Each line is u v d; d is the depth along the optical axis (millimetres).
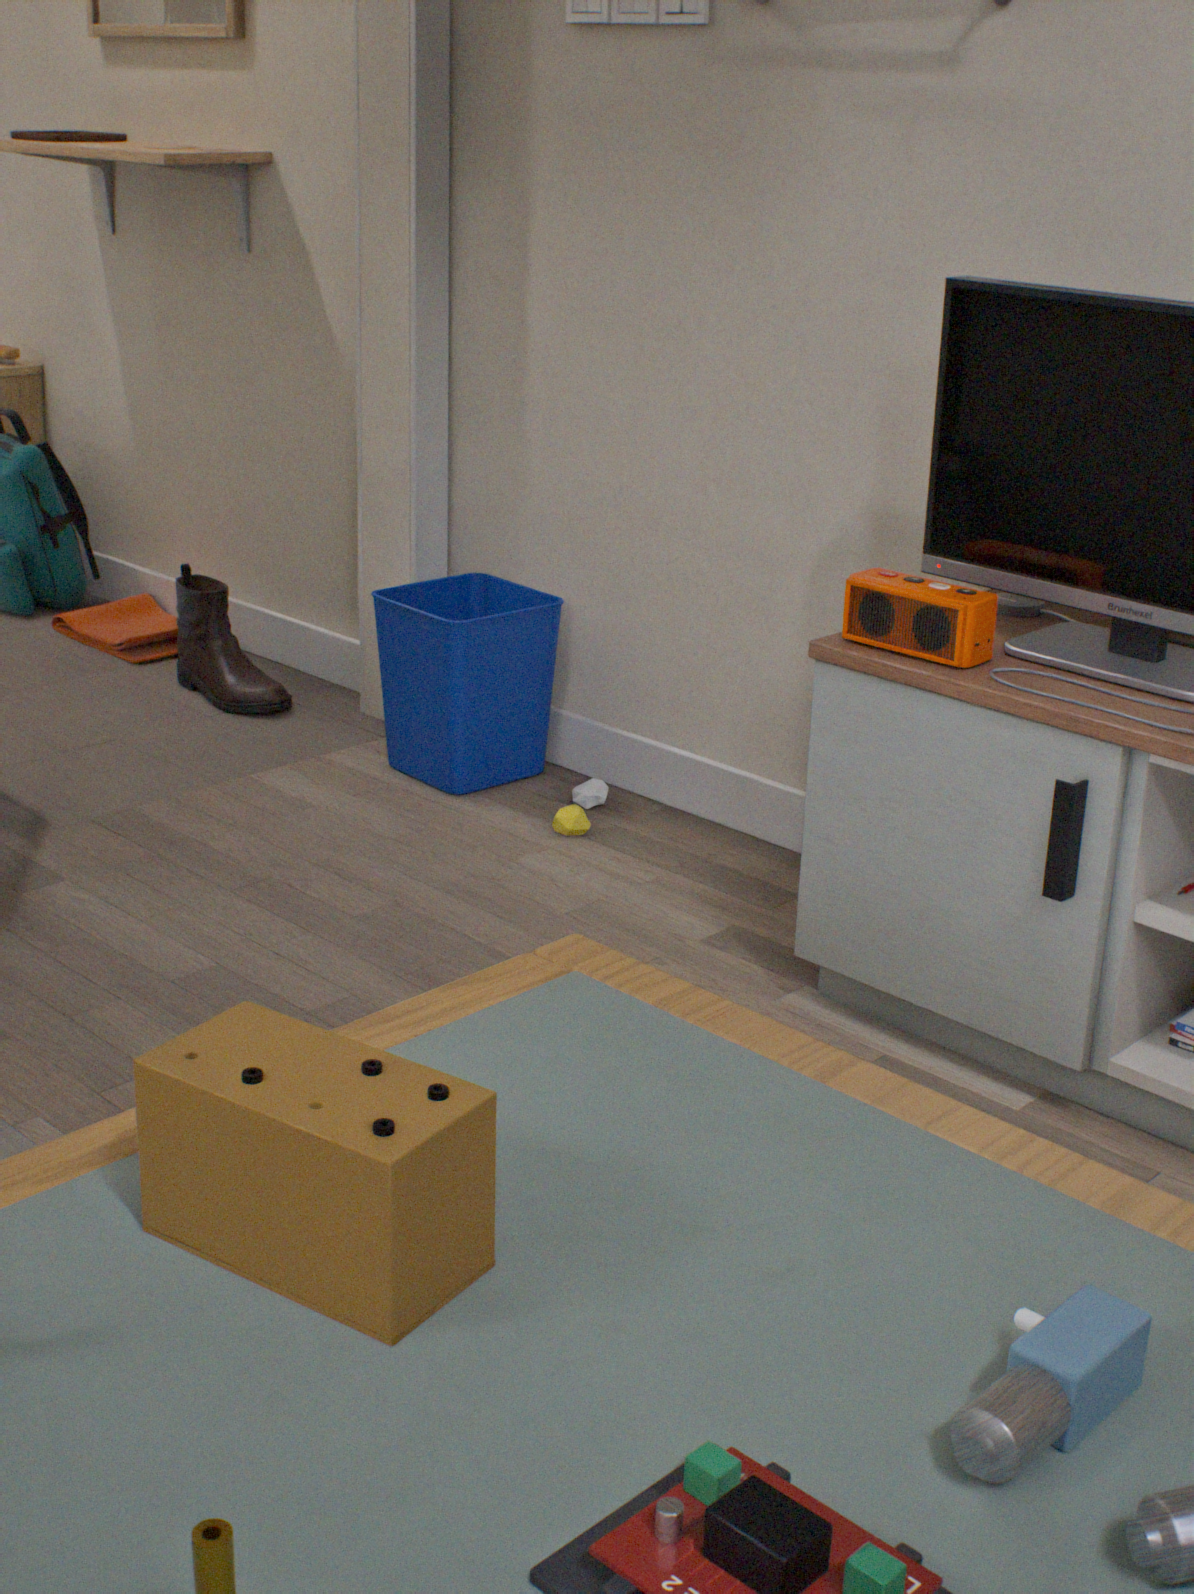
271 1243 500
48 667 3504
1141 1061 2044
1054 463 2103
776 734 2772
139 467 3779
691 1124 593
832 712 2182
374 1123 480
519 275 2930
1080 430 2071
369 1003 2290
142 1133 518
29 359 3981
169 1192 518
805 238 2543
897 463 2520
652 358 2779
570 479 2950
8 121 3840
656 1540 405
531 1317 499
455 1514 429
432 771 2969
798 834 2766
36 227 3852
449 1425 457
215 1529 367
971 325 2137
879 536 2567
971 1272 523
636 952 2446
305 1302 499
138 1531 420
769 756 2790
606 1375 477
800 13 2469
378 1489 436
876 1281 518
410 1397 467
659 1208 549
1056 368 2075
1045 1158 580
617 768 2998
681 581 2836
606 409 2865
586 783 2917
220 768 3033
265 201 3321
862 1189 561
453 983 680
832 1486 441
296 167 3243
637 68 2679
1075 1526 430
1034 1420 439
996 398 2136
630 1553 401
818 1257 528
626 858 2738
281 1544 418
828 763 2203
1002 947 2087
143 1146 519
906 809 2138
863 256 2485
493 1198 512
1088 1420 457
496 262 2959
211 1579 364
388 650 2974
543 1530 425
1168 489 2014
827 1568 397
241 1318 494
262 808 2876
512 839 2792
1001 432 2141
